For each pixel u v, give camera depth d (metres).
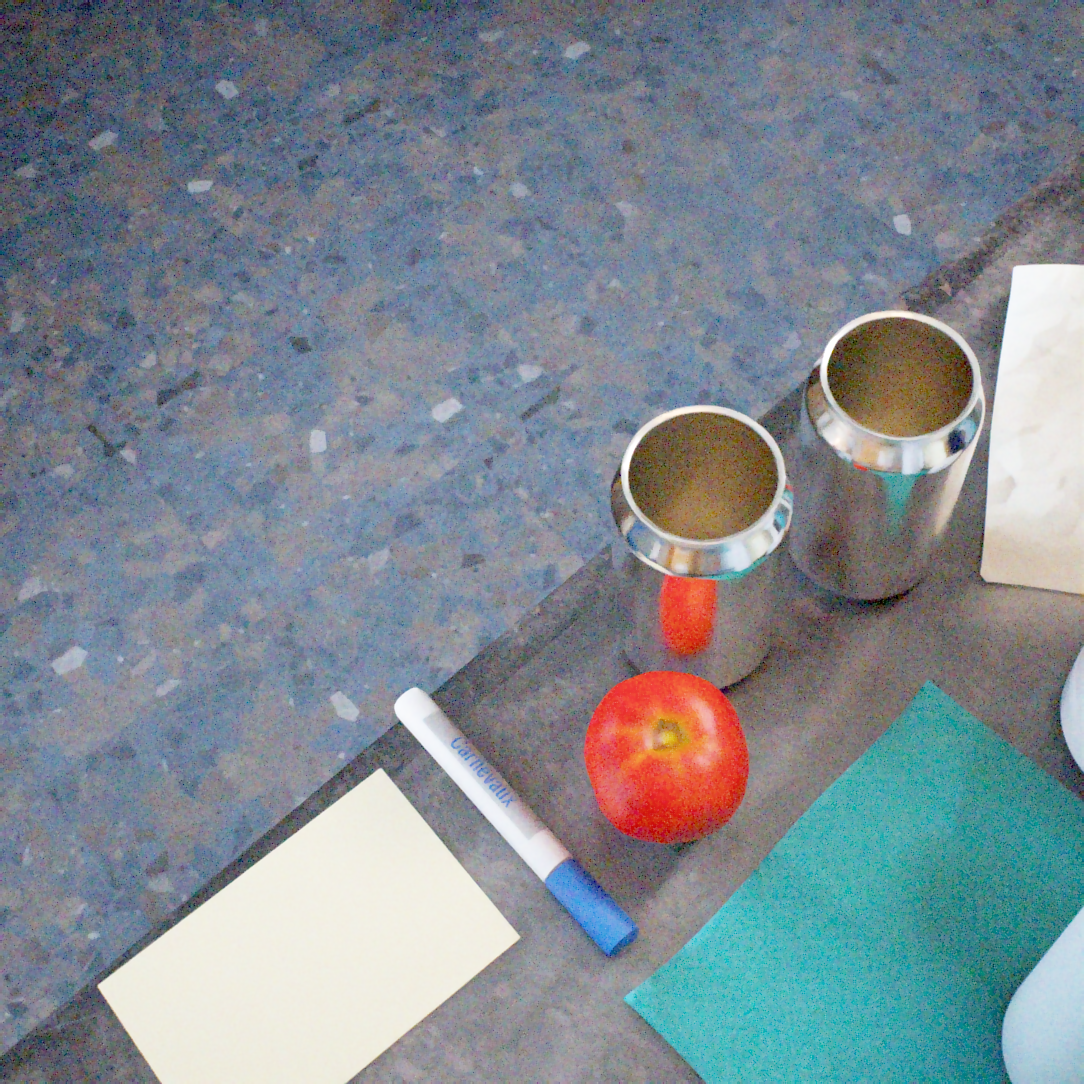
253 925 0.574
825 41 2.045
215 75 2.082
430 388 1.797
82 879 1.523
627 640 0.596
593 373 1.794
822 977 0.550
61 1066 0.553
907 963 0.551
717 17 2.080
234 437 1.779
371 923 0.571
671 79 2.026
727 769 0.542
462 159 1.976
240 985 0.563
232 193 1.971
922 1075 0.532
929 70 2.007
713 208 1.910
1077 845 0.567
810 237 1.877
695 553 0.512
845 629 0.621
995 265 0.710
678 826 0.539
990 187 1.901
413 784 0.599
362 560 1.687
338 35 2.107
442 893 0.575
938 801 0.580
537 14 2.104
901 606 0.625
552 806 0.591
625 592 0.560
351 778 0.602
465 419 1.772
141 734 1.598
